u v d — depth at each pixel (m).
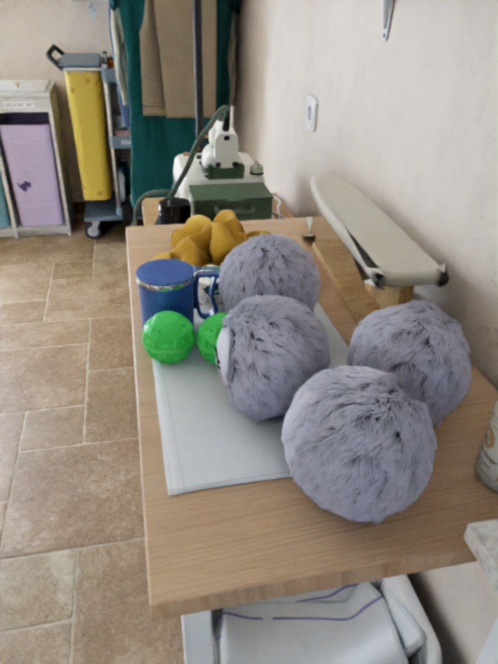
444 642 1.037
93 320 2.570
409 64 0.975
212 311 0.904
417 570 0.570
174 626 1.386
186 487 0.621
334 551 0.560
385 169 1.102
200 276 0.854
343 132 1.297
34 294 2.756
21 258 3.088
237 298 0.823
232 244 1.058
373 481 0.510
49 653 1.323
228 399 0.701
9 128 2.992
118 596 1.448
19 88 2.936
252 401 0.661
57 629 1.372
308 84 1.509
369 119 1.153
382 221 1.002
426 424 0.542
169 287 0.808
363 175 1.208
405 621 1.011
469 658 0.955
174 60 2.079
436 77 0.895
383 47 1.065
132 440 1.926
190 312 0.860
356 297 0.972
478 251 0.827
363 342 0.681
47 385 2.164
